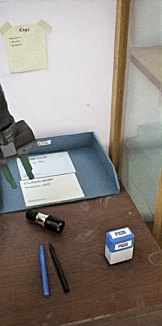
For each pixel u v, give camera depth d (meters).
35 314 0.784
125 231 0.859
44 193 1.066
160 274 0.864
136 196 1.452
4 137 0.750
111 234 0.852
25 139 0.804
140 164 1.373
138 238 0.948
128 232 0.857
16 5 0.999
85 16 1.058
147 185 1.436
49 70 1.116
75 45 1.095
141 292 0.827
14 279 0.851
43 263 0.872
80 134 1.217
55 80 1.137
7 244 0.930
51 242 0.936
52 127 1.220
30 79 1.116
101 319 0.785
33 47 1.064
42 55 1.082
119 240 0.844
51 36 1.065
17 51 1.059
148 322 0.883
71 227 0.975
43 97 1.157
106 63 1.148
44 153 1.219
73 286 0.837
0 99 0.714
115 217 1.004
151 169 1.398
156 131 1.311
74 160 1.191
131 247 0.871
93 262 0.889
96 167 1.163
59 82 1.144
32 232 0.961
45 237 0.948
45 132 1.223
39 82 1.128
